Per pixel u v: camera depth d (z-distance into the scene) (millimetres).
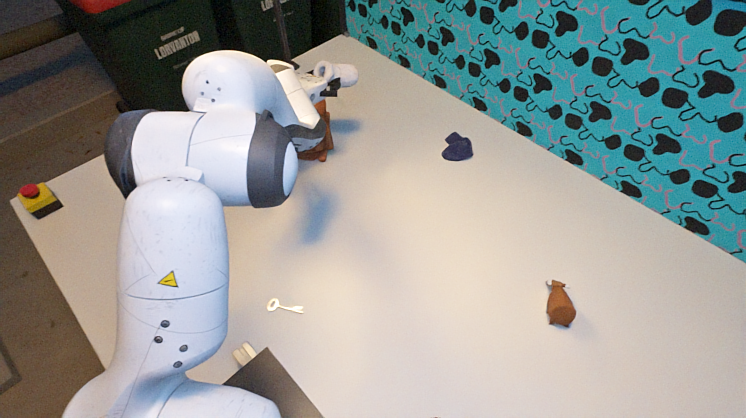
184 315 405
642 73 968
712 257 1059
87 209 1161
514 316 965
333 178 1227
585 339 932
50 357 1793
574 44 1044
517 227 1117
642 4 891
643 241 1089
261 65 560
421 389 869
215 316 434
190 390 475
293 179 493
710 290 1004
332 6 2646
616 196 1180
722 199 1001
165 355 407
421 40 1418
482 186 1205
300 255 1067
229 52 518
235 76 492
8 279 2020
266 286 1015
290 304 986
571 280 1021
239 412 456
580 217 1136
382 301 989
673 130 991
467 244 1085
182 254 392
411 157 1278
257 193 463
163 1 1838
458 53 1332
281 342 931
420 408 847
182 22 1963
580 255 1064
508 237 1098
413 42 1451
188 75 492
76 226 1126
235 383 834
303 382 879
